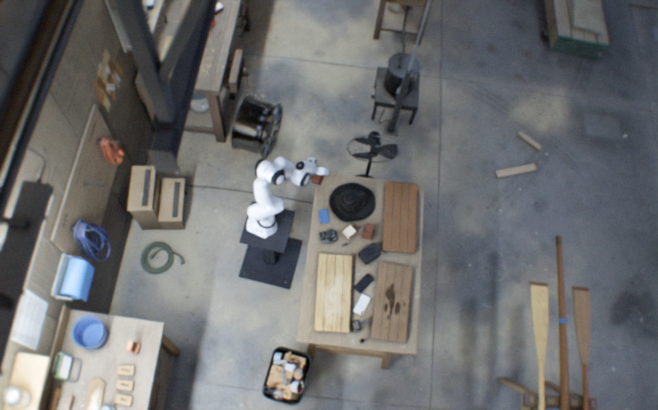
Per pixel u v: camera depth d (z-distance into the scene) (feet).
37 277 10.937
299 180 13.324
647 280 16.744
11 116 6.850
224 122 17.107
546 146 18.403
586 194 17.790
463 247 16.818
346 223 14.279
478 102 18.912
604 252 17.028
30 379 10.153
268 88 18.614
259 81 18.704
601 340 15.921
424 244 16.782
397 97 17.329
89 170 12.794
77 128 12.012
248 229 13.973
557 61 19.877
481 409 14.992
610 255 17.000
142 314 15.466
